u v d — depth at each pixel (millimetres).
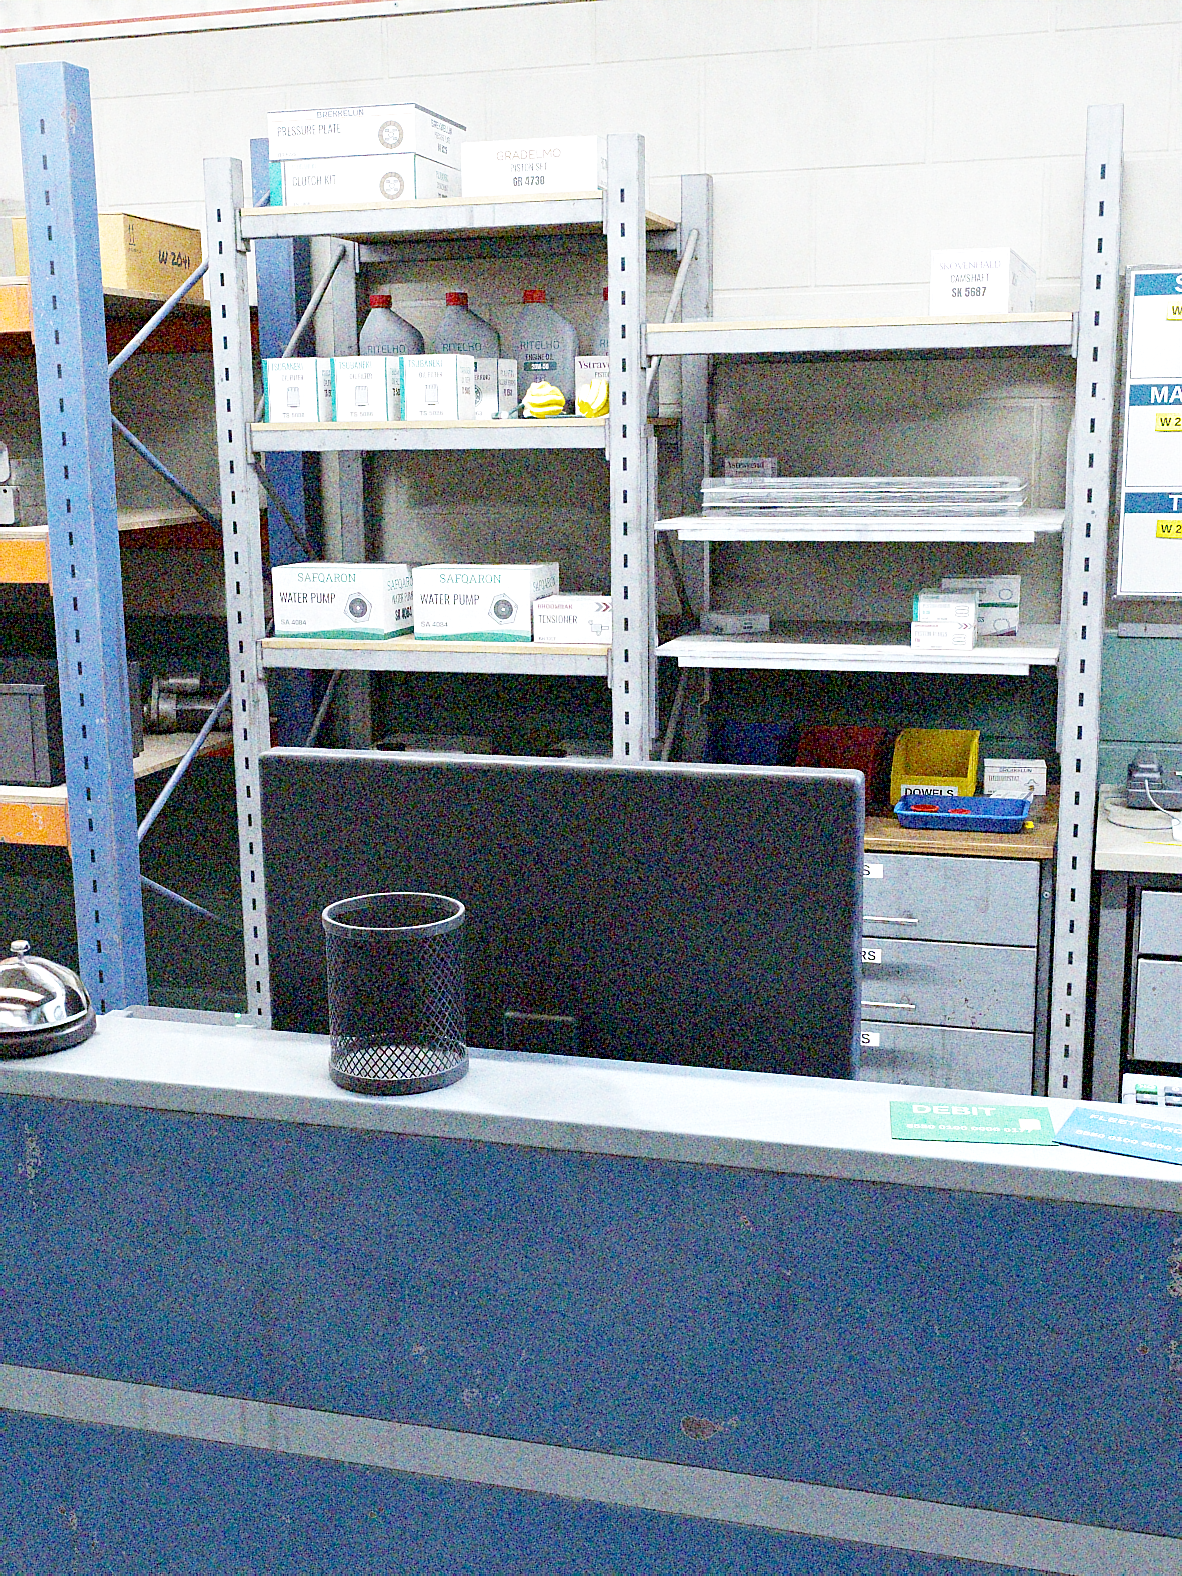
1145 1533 942
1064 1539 954
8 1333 1123
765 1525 1002
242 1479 1095
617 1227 992
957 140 3108
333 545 3575
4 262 3654
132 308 3290
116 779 2862
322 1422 1071
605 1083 1041
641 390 2802
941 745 3234
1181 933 2733
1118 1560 948
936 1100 1008
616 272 2768
